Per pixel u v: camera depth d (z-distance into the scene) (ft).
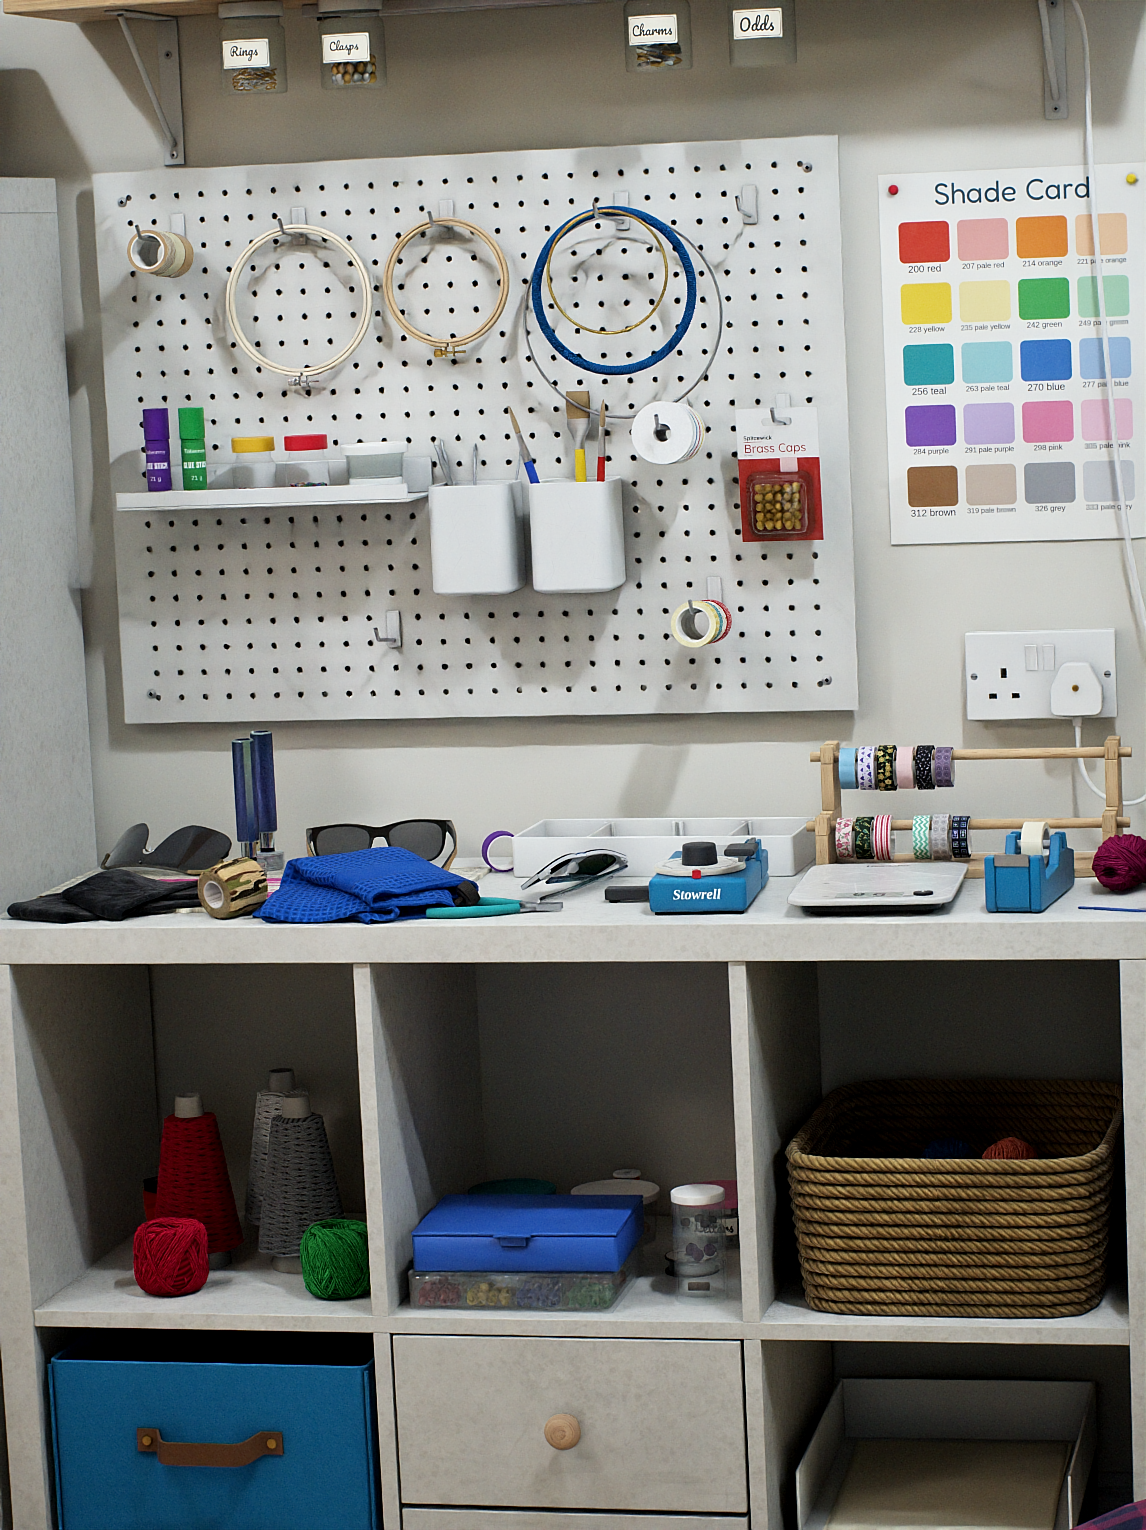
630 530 12.734
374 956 11.796
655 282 12.604
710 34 12.541
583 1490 11.887
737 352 12.577
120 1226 13.010
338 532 12.951
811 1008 12.686
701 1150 13.057
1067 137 12.338
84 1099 12.695
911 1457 12.600
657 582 12.738
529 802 13.023
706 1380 11.753
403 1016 12.178
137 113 12.994
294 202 12.830
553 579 12.541
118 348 13.031
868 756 12.307
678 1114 13.057
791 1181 11.769
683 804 12.908
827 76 12.478
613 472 12.720
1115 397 12.408
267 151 12.915
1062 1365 12.887
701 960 11.575
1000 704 12.549
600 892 12.198
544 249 12.466
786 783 12.822
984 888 11.942
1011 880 11.457
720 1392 11.749
